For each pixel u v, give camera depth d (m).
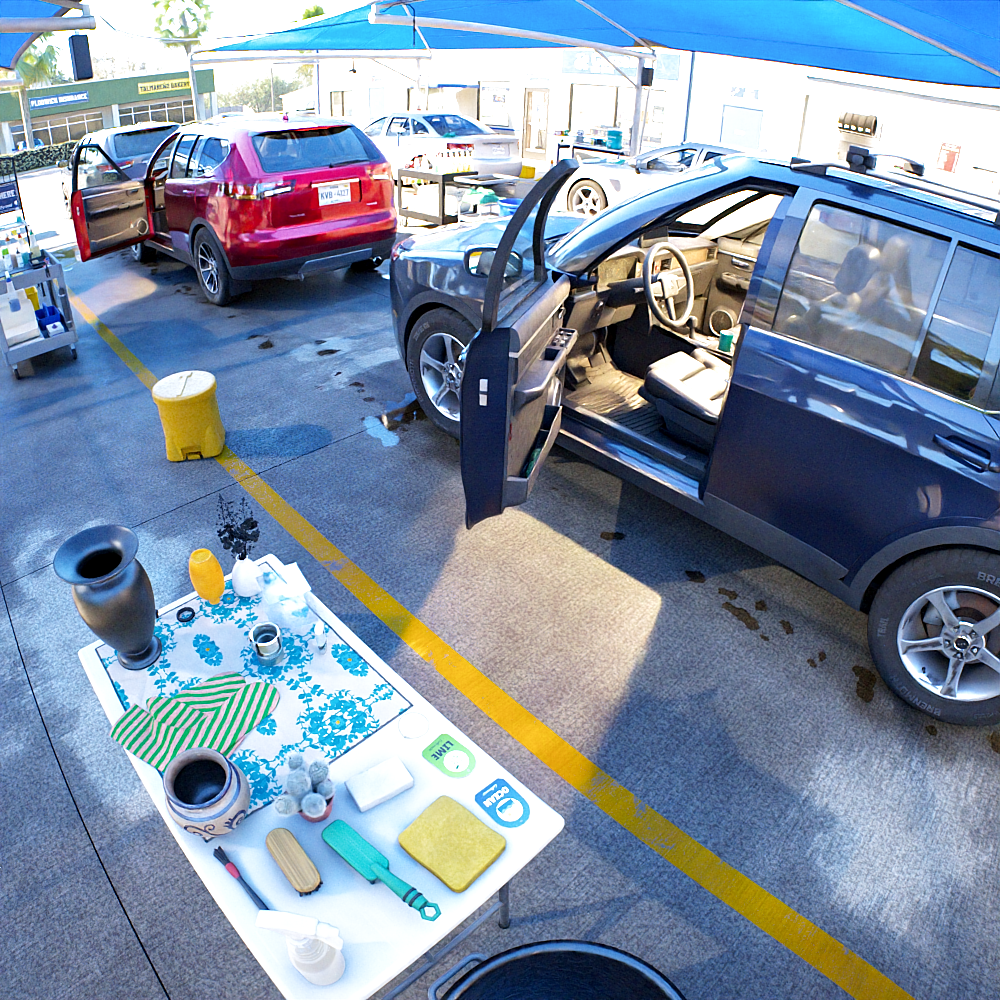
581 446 2.857
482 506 2.208
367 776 1.053
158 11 27.808
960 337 2.668
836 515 1.997
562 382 3.026
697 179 2.143
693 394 2.606
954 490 1.631
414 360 3.480
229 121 5.109
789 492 2.115
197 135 5.095
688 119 12.987
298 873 0.877
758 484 2.207
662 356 3.212
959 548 1.696
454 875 0.910
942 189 1.586
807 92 10.665
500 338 1.885
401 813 1.020
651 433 2.870
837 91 10.208
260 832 0.966
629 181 7.811
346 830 0.955
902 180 1.670
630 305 3.138
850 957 1.271
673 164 8.778
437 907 0.841
